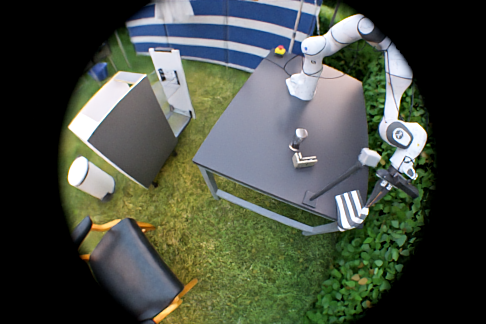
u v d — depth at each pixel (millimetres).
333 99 974
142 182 1114
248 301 1018
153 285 646
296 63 1140
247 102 894
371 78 1317
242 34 1618
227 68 2154
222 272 1114
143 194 1308
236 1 1257
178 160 1503
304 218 1324
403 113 758
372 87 1330
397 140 421
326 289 842
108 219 1191
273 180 700
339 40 536
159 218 1249
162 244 1157
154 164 1193
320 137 820
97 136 619
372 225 755
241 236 1248
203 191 1390
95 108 738
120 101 681
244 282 1089
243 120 833
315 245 1235
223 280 1084
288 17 1248
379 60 1235
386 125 459
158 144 1155
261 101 905
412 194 380
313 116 883
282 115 867
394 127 421
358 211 653
